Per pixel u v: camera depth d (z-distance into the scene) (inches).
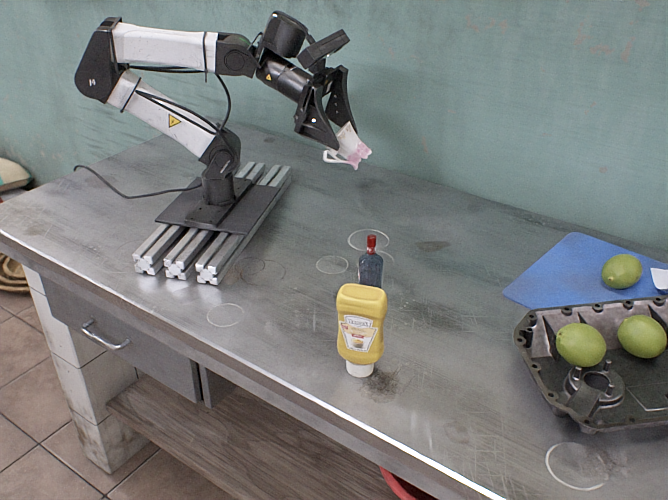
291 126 67.63
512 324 42.27
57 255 49.53
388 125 60.28
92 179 60.15
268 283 46.27
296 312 43.46
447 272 47.23
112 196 57.37
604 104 47.99
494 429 34.97
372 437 35.18
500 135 54.06
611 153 49.33
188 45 44.47
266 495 56.79
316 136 45.85
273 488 57.38
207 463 59.69
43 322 61.57
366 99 60.42
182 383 47.99
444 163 58.54
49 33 85.84
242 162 63.04
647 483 32.02
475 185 57.68
